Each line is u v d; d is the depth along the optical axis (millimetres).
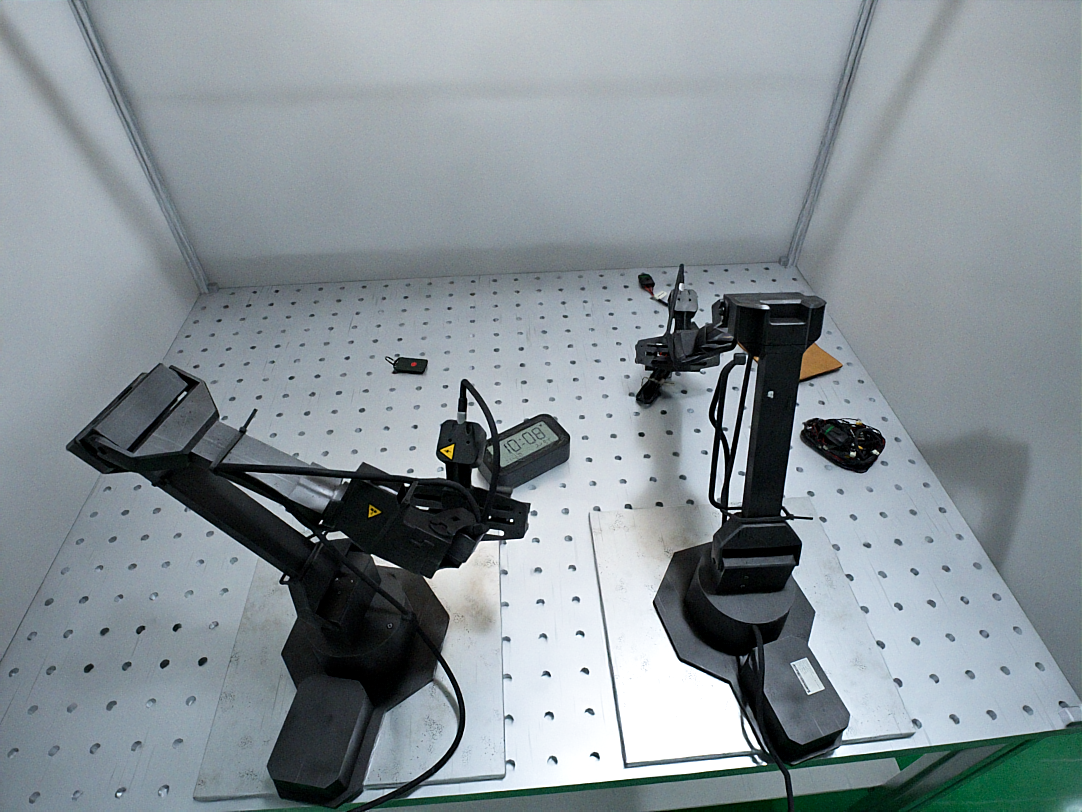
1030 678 787
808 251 1426
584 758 726
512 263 1447
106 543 935
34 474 885
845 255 1269
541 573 902
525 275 1461
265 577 881
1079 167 728
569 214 1371
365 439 1089
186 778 707
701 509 966
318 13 1061
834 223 1304
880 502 990
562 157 1279
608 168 1304
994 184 863
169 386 578
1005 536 881
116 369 1091
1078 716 735
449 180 1294
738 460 1055
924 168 1009
